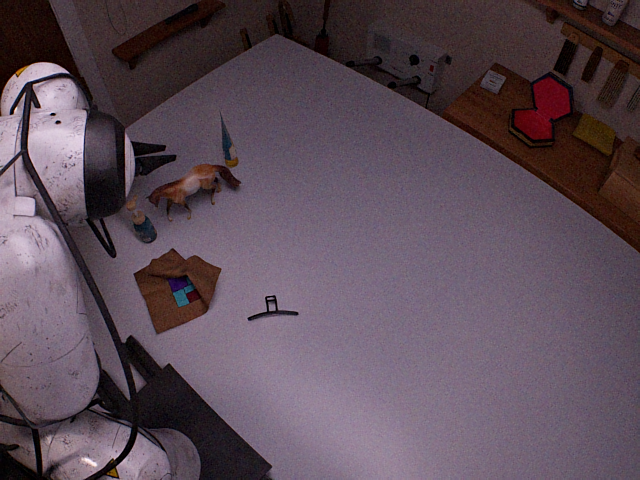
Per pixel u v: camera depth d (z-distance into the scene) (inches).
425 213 41.84
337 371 33.59
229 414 31.59
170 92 72.11
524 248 39.69
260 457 28.22
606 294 36.78
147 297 36.37
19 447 14.33
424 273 38.31
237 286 37.60
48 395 12.21
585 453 28.78
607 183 43.45
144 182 44.03
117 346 12.22
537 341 34.56
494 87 53.86
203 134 47.76
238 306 36.58
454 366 33.66
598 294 36.81
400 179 44.13
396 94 51.55
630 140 43.74
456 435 30.56
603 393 31.50
